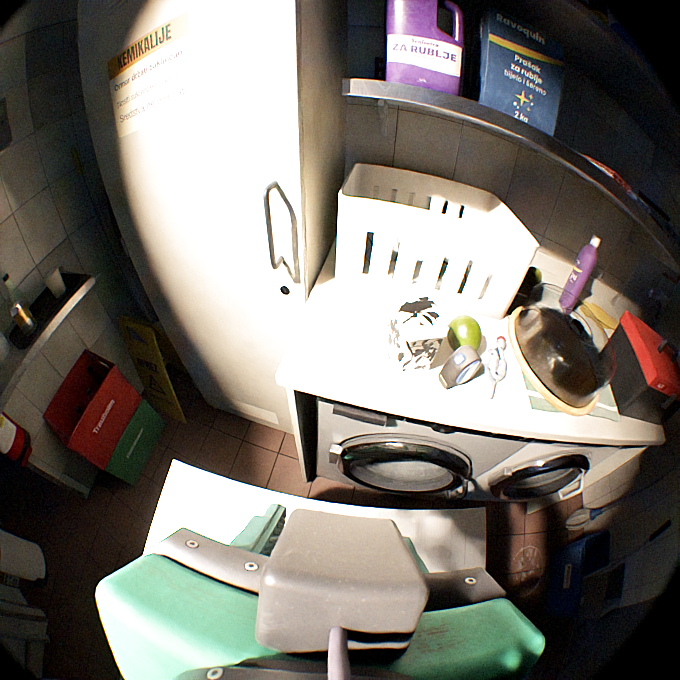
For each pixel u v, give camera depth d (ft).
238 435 4.156
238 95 0.991
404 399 1.298
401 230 1.468
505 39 0.611
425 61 0.901
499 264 1.384
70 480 2.698
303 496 3.511
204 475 1.255
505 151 1.687
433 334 1.161
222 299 2.173
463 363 1.189
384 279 1.753
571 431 1.029
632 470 1.488
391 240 1.535
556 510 2.670
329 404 1.933
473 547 0.930
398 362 1.312
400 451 1.902
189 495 1.172
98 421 2.626
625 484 1.546
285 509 0.455
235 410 3.959
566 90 0.856
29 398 2.041
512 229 1.541
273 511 0.419
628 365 0.943
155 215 1.703
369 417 1.705
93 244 2.919
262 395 3.238
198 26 0.674
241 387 3.272
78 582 1.873
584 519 1.988
